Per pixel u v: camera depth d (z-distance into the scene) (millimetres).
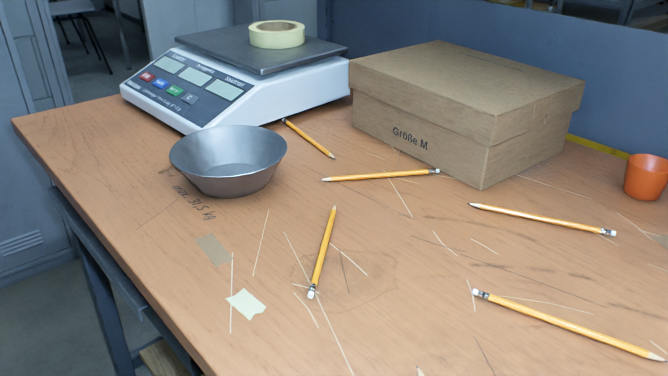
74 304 1795
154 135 920
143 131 935
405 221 692
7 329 1692
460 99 739
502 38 973
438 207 722
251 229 673
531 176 801
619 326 530
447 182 783
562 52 895
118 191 753
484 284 584
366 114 917
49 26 2014
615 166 831
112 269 730
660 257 629
